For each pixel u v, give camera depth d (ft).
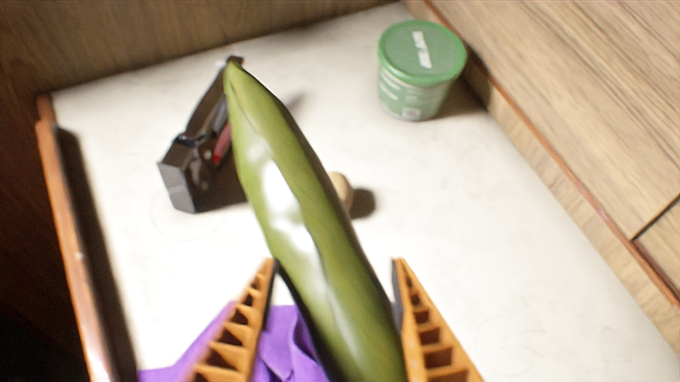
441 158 2.157
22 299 3.301
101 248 1.839
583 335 1.792
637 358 1.761
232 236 1.901
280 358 1.595
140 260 1.826
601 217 1.893
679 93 1.468
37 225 2.826
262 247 1.886
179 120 2.168
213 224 1.921
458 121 2.272
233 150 2.105
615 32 1.594
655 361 1.760
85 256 1.731
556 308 1.839
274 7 2.381
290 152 0.689
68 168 1.990
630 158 1.704
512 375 1.703
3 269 2.989
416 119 2.223
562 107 1.909
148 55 2.287
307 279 0.623
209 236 1.894
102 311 1.684
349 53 2.449
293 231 0.643
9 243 2.840
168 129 2.139
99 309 1.652
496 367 1.713
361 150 2.150
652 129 1.590
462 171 2.129
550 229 2.011
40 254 3.030
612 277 1.919
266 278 0.604
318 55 2.428
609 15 1.593
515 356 1.737
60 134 2.077
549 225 2.021
